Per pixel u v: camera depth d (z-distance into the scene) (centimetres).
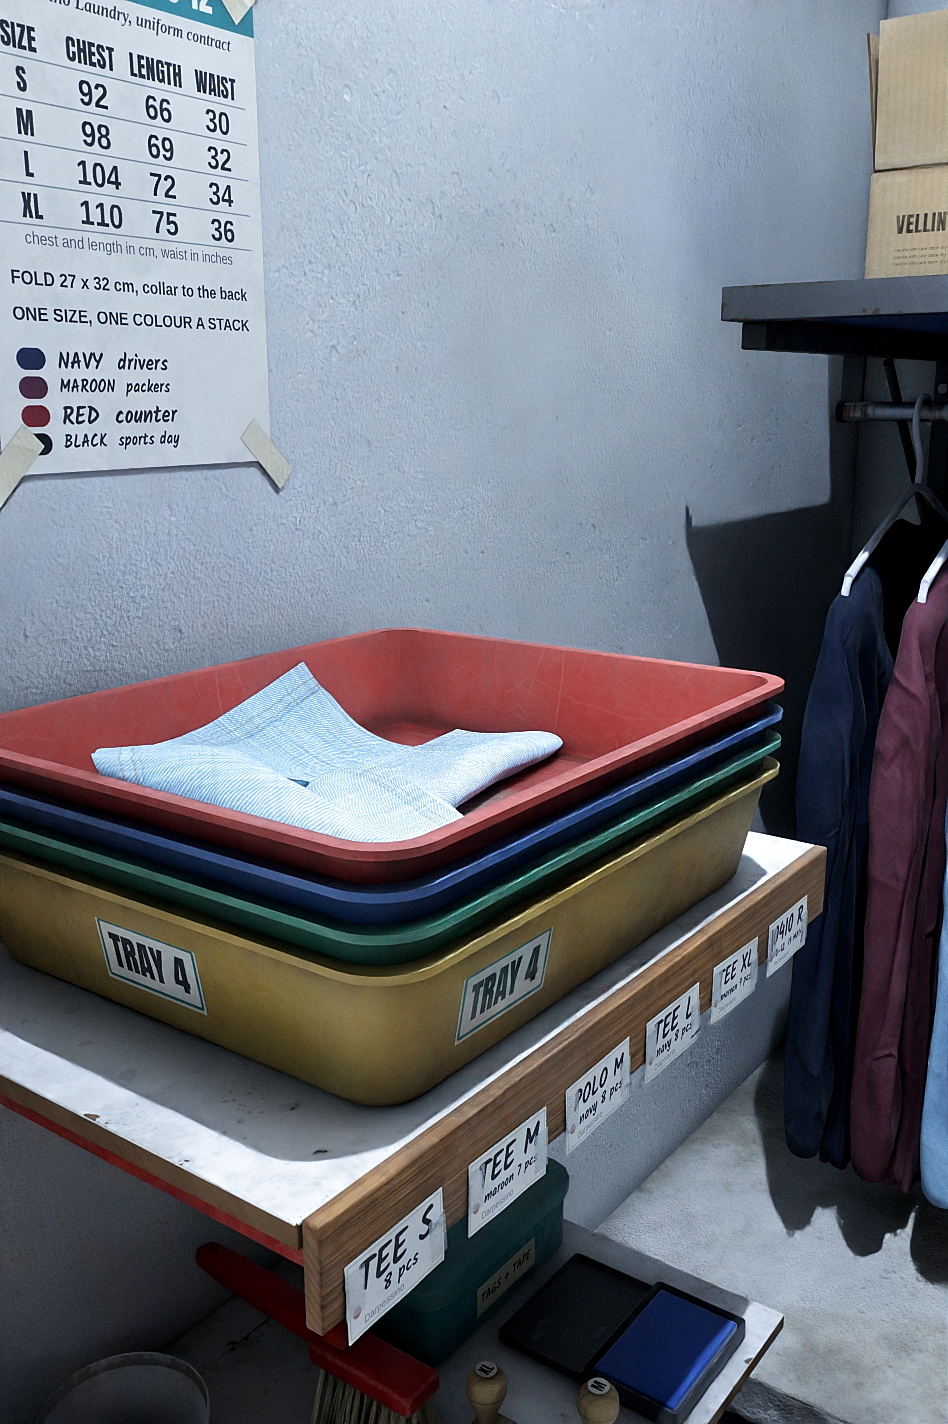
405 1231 50.6
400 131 93.8
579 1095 61.0
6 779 62.8
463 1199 53.9
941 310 106.0
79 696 73.2
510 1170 56.7
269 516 88.6
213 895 53.6
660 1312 92.8
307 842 49.5
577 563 122.5
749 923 75.6
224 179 80.9
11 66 68.2
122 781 57.0
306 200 87.2
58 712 71.2
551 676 86.7
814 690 126.3
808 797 128.3
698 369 136.8
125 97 74.2
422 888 49.2
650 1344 89.7
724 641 152.0
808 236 154.9
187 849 54.0
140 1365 81.2
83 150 72.4
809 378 161.3
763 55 138.6
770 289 114.2
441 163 98.0
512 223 106.4
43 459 73.2
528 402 112.0
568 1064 59.8
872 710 132.1
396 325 96.5
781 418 156.1
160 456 79.9
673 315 130.7
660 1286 95.7
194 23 77.3
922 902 129.8
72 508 75.5
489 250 104.4
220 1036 58.2
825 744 126.6
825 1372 125.1
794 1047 137.3
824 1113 137.4
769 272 147.5
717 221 135.5
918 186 123.4
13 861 62.2
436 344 100.6
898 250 125.7
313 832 50.3
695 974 70.2
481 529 109.0
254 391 85.5
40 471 73.2
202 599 84.7
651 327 127.4
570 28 109.1
